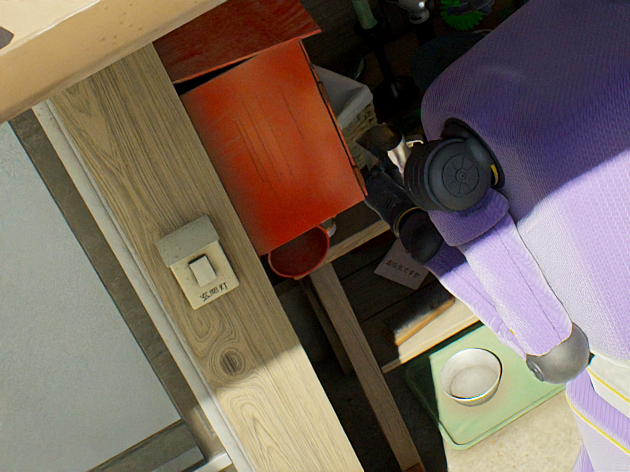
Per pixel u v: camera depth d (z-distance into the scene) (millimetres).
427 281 3240
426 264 2584
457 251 2552
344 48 3258
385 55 3232
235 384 2275
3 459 2208
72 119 1969
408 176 2356
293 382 2314
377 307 3232
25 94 625
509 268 2334
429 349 3523
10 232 2035
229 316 2211
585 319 2381
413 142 2898
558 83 2300
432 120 2435
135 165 2035
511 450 3291
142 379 2230
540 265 2394
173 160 2052
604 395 2745
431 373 3499
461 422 3377
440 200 2300
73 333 2148
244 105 2105
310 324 3567
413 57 2957
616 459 2763
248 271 2185
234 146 2130
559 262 2330
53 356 2155
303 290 3444
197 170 2074
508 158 2286
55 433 2220
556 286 2393
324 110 2156
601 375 2701
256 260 2181
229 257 2161
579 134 2221
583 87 2269
